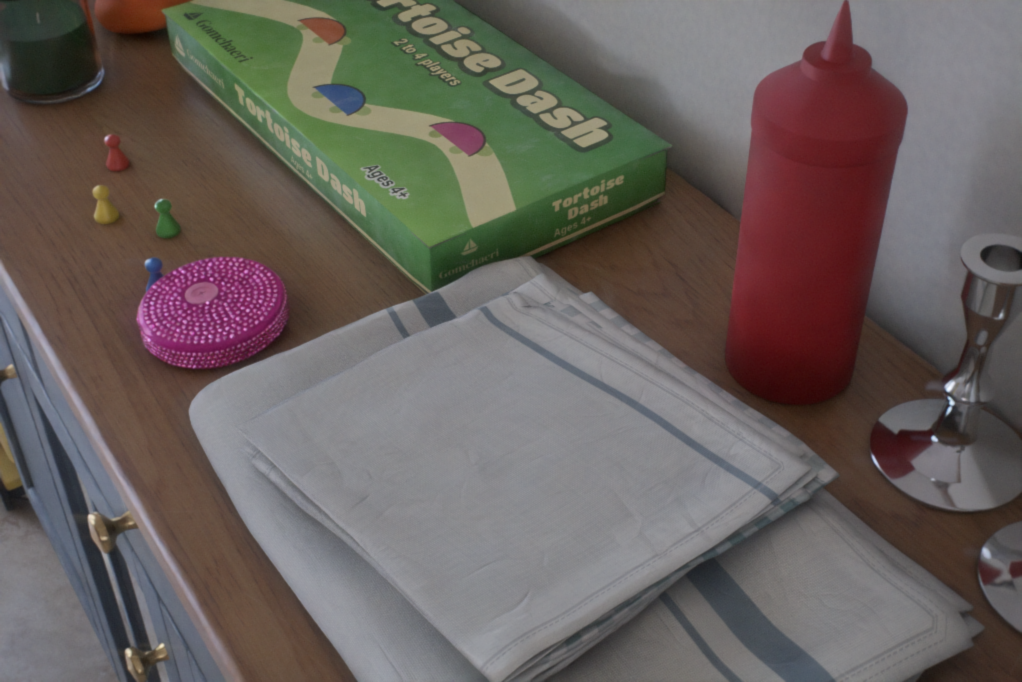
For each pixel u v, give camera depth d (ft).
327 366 2.581
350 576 2.199
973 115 2.476
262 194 3.197
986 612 2.242
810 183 2.301
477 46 3.407
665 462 2.302
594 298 2.678
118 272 2.970
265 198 3.185
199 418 2.516
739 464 2.297
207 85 3.505
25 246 3.047
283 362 2.571
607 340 2.564
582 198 2.963
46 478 4.893
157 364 2.735
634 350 2.541
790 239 2.387
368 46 3.415
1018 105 2.379
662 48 3.236
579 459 2.297
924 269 2.734
